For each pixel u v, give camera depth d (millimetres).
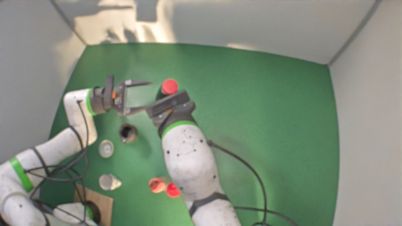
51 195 733
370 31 513
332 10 584
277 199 708
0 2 288
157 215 711
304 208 674
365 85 594
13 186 221
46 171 374
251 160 789
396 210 248
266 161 782
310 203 679
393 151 366
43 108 826
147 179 779
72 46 1008
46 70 810
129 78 997
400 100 355
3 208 157
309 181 723
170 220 701
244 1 701
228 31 914
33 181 315
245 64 987
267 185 739
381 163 422
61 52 913
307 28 748
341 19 606
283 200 703
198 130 391
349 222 495
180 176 298
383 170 399
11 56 504
